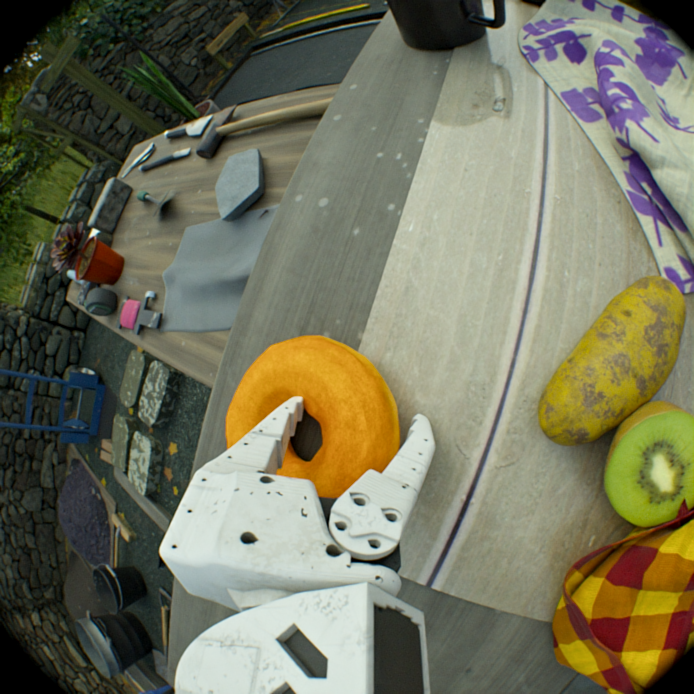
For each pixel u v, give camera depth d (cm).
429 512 15.2
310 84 165.1
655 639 5.9
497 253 16.4
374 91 22.6
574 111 15.3
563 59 15.7
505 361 15.3
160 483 142.8
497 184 17.0
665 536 7.7
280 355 16.3
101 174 178.2
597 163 14.6
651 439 8.9
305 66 178.3
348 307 19.4
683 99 11.4
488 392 15.4
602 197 14.3
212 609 19.3
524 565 12.7
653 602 6.8
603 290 13.8
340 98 23.8
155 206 62.0
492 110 17.9
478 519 14.2
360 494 8.7
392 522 7.7
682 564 5.9
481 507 14.3
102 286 65.9
